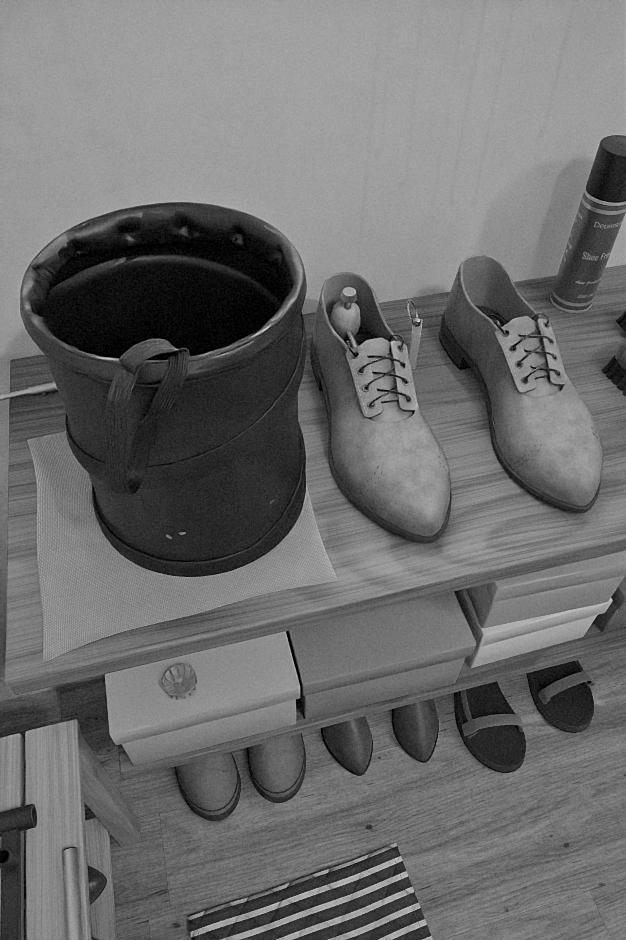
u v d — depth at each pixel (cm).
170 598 59.7
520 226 84.8
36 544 63.3
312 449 71.2
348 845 120.1
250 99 65.7
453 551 63.4
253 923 111.6
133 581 60.8
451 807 124.3
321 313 73.2
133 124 64.6
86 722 133.1
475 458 70.8
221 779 119.7
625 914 114.2
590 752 130.9
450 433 73.0
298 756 123.8
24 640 57.2
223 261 58.7
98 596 59.8
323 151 71.3
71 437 54.9
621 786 127.0
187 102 64.5
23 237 69.8
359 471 64.7
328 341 71.7
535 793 126.0
